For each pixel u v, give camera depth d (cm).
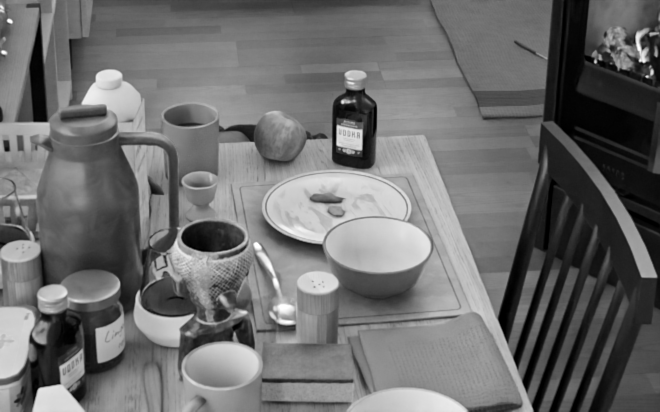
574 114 301.1
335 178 193.0
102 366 154.1
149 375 152.9
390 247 174.3
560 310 298.2
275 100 394.6
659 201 289.6
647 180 290.5
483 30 443.9
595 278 310.1
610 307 171.4
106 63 417.2
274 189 189.3
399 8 462.3
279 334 161.8
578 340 179.1
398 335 159.9
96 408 148.6
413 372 153.6
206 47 429.6
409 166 200.9
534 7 463.6
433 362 155.4
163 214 187.2
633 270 163.3
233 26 445.7
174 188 164.2
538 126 381.2
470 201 341.9
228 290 143.0
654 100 284.6
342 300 167.8
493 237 326.1
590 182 181.2
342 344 154.8
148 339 160.5
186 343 145.0
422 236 171.2
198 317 146.2
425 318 164.7
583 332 178.7
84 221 157.7
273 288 170.1
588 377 174.9
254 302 167.2
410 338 159.4
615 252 172.1
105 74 171.3
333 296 156.1
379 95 398.6
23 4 291.5
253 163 201.1
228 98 395.4
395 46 432.2
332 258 165.2
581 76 297.5
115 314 155.9
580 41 295.2
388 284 163.6
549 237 317.1
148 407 148.9
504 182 351.2
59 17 383.0
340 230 172.6
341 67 416.7
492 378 151.3
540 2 468.0
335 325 158.0
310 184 191.8
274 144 198.5
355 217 184.6
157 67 414.9
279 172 198.7
